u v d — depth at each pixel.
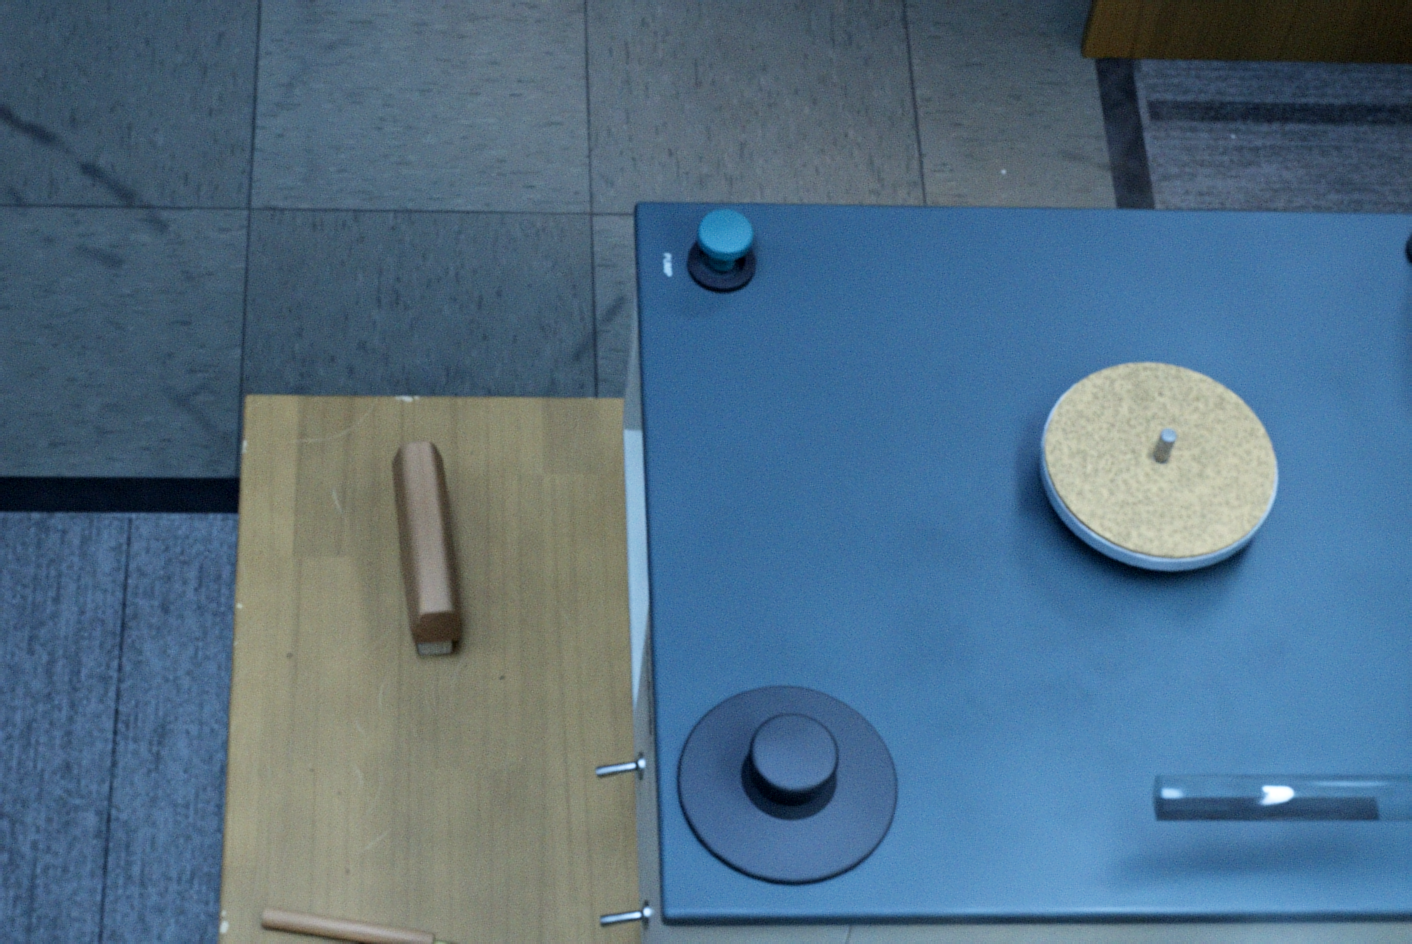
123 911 2.369
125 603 2.521
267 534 1.556
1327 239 1.468
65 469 2.589
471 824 1.474
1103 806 1.288
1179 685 1.324
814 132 2.855
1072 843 1.277
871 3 2.950
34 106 2.805
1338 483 1.389
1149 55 2.930
